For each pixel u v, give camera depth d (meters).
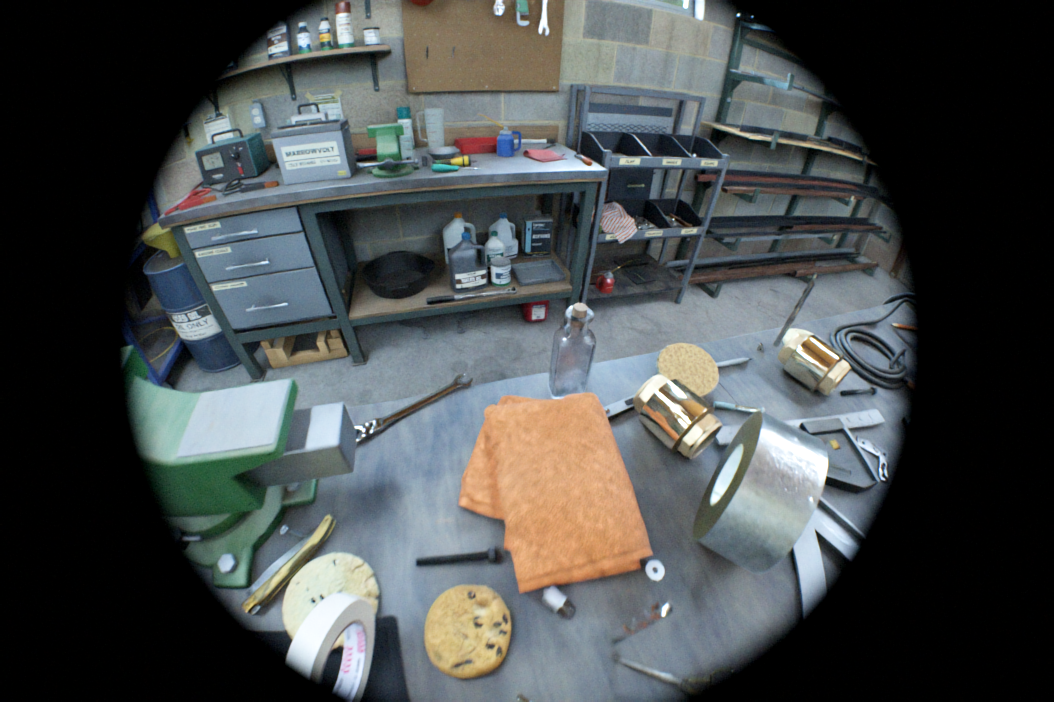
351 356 1.817
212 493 0.266
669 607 0.184
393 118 1.612
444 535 0.333
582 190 1.505
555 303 2.250
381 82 1.500
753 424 0.308
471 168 1.364
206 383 1.622
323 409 0.319
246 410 0.277
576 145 1.936
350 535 0.327
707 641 0.259
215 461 0.244
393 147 1.159
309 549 0.301
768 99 2.002
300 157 1.190
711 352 0.554
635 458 0.405
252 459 0.252
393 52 1.431
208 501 0.271
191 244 1.185
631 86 1.794
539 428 0.393
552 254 2.128
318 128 1.146
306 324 1.551
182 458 0.237
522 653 0.258
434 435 0.422
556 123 1.832
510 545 0.312
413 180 1.268
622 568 0.300
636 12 1.543
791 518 0.234
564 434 0.385
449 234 1.870
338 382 1.673
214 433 0.257
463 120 1.706
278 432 0.265
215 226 1.179
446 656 0.245
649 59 1.715
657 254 2.604
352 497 0.357
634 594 0.294
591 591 0.297
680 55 1.731
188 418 0.267
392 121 1.619
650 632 0.269
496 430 0.397
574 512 0.324
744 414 0.457
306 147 1.175
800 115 2.122
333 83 1.440
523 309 2.083
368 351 1.851
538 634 0.269
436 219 2.000
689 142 1.882
